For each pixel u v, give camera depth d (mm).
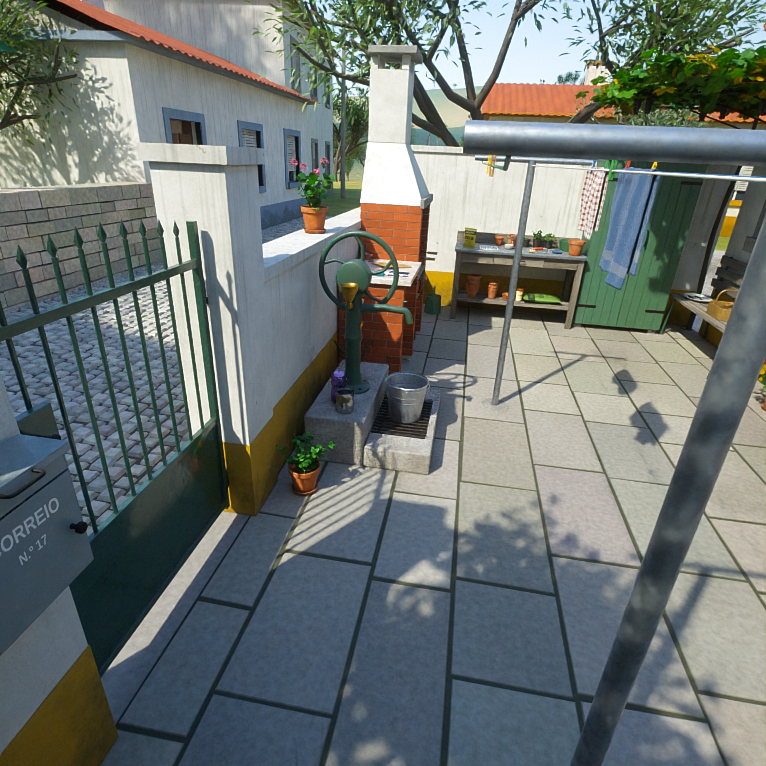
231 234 1891
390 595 2053
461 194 5644
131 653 1770
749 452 3232
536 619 1975
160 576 1896
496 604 2034
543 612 2008
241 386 2161
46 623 1185
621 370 4451
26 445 994
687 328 5694
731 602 2095
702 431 611
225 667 1743
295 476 2556
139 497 1691
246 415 2221
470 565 2225
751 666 1826
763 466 3084
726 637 1936
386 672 1745
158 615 1919
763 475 2991
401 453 2814
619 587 2144
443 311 5951
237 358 2105
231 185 1849
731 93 3797
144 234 1573
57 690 1241
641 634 753
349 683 1703
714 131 486
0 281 5165
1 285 5181
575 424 3483
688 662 1831
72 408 3428
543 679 1746
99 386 3735
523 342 5039
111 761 1458
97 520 2402
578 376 4282
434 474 2857
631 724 1617
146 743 1506
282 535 2349
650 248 5093
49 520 1003
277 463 2787
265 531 2369
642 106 4459
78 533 1055
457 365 4398
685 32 6034
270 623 1908
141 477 2760
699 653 1867
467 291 5762
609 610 2031
